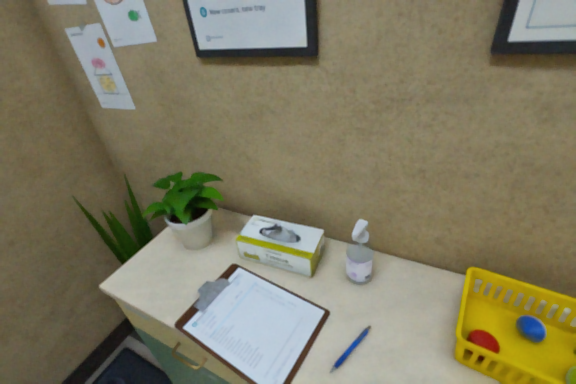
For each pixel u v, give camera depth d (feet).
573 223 1.919
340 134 2.362
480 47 1.655
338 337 2.181
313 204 2.921
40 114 3.508
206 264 2.912
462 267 2.503
